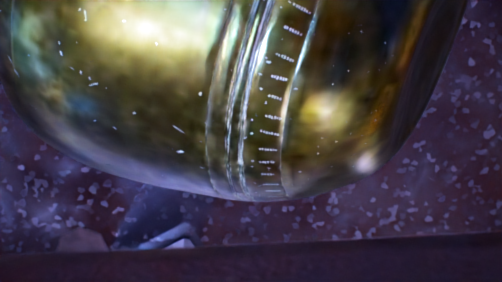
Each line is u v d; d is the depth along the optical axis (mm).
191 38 208
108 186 362
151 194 364
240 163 228
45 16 215
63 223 367
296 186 239
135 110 222
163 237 371
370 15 210
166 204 365
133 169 244
